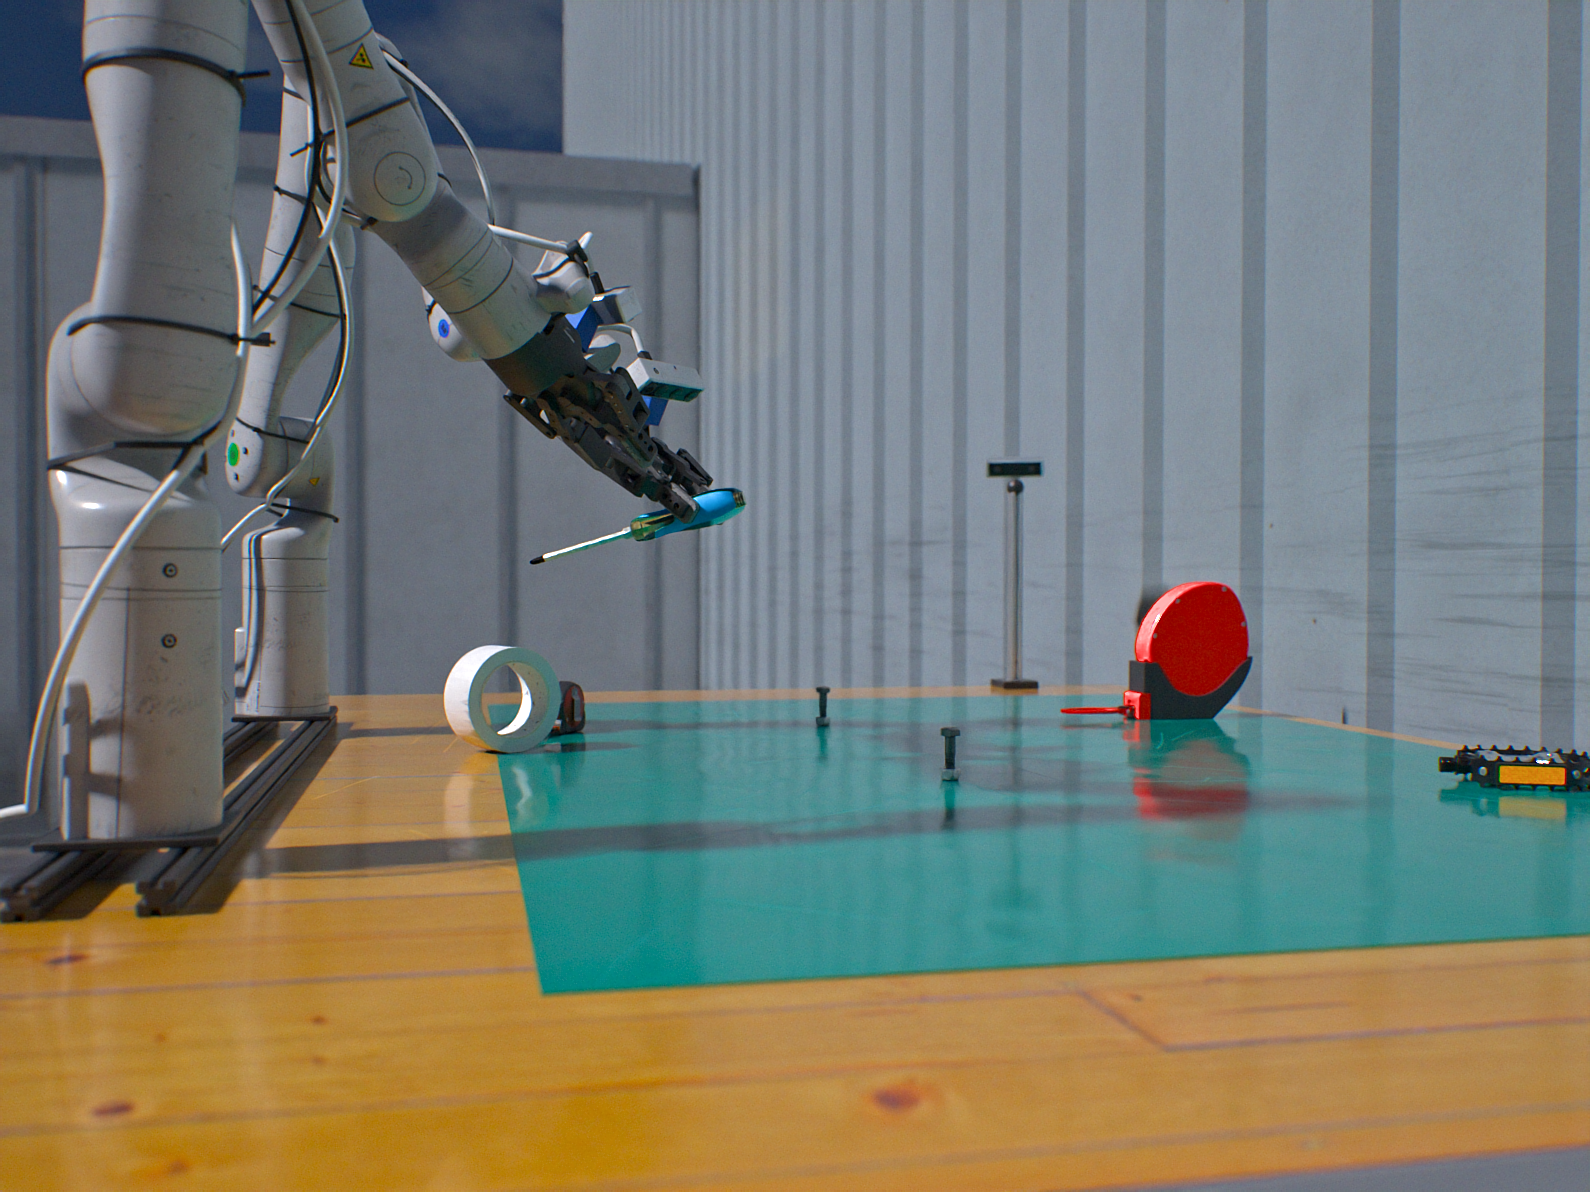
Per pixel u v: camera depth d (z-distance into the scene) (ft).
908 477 12.097
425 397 20.230
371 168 3.507
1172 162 8.049
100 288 2.845
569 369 4.032
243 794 3.695
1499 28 5.617
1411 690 6.123
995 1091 1.752
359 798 4.000
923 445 12.017
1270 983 2.215
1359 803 3.927
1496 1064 1.852
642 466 4.305
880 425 13.011
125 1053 1.884
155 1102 1.710
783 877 2.961
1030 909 2.684
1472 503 5.767
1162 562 8.165
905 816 3.703
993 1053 1.890
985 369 10.703
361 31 3.433
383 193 3.537
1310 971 2.282
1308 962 2.335
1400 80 6.183
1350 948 2.418
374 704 6.820
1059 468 9.253
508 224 20.454
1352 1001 2.123
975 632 10.907
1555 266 5.256
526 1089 1.756
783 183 16.581
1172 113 8.048
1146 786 4.231
